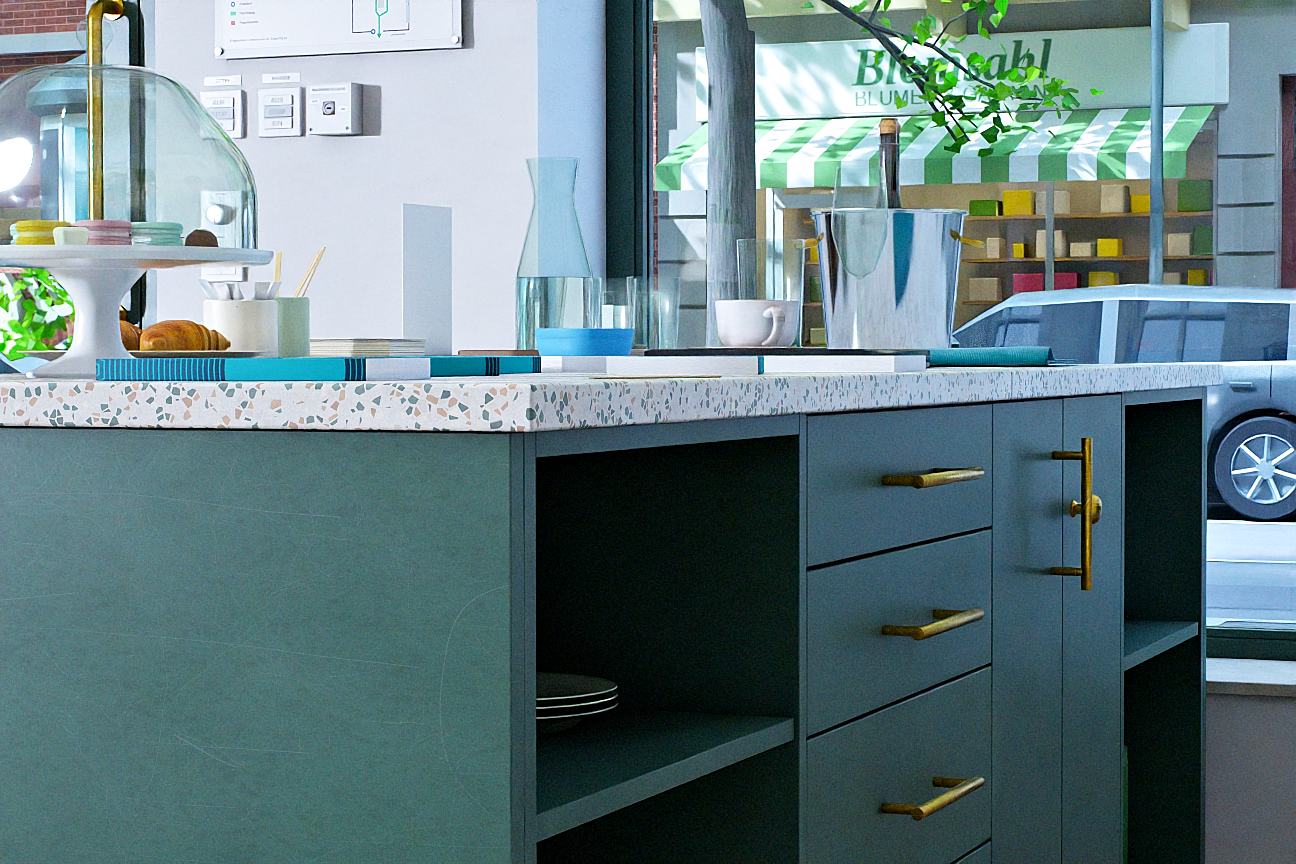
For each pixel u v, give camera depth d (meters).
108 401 1.812
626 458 2.281
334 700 1.765
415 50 4.353
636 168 4.511
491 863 1.725
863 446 2.379
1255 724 3.874
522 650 1.731
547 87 4.308
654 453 2.271
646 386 1.865
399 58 4.364
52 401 1.829
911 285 3.690
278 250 4.458
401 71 4.363
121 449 1.821
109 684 1.830
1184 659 3.822
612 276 4.527
